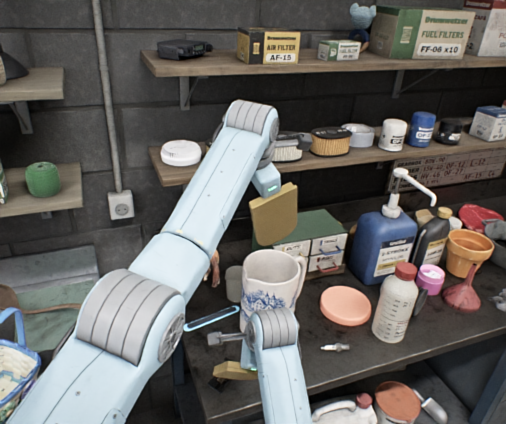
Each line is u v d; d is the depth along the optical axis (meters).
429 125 1.327
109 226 1.363
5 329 1.163
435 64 1.192
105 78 1.111
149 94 1.195
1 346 0.991
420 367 1.895
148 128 1.243
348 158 1.254
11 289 1.234
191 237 0.526
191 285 0.504
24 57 1.043
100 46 1.070
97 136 1.201
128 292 0.440
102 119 1.183
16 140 1.131
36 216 1.254
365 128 1.390
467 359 1.706
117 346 0.422
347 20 1.297
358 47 1.135
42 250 1.315
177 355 1.668
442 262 1.491
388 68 1.143
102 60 1.088
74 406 0.371
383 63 1.129
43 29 1.032
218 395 0.978
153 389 1.822
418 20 1.154
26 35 1.026
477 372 1.667
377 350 1.120
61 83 0.925
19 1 0.984
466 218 1.750
